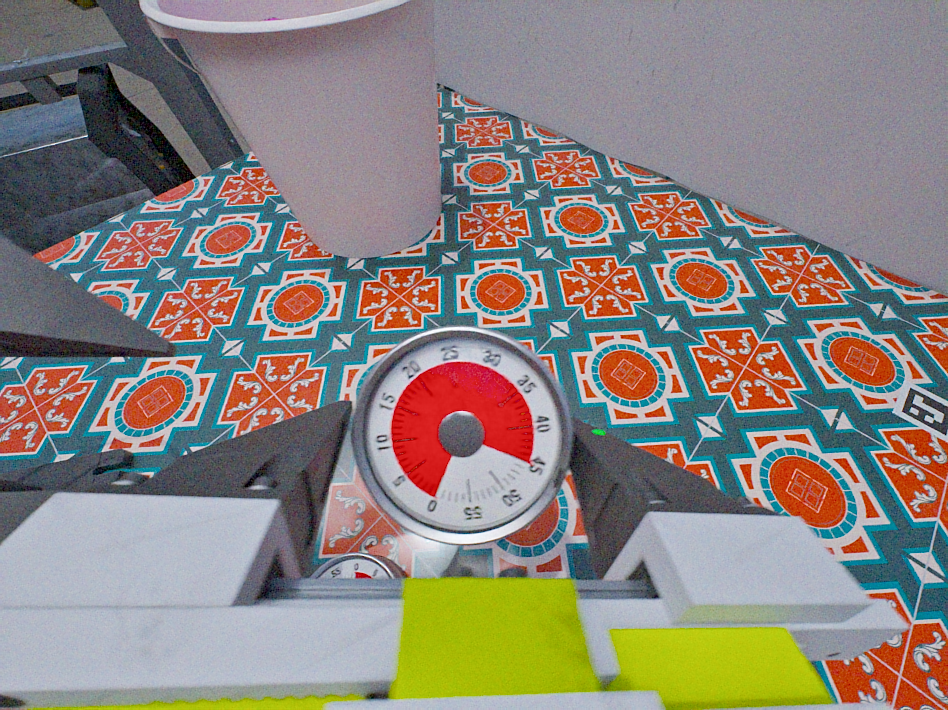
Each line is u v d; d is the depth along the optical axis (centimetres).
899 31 35.5
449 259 50.7
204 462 8.9
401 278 49.0
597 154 63.2
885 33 36.1
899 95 38.1
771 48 41.9
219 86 33.5
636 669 6.8
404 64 34.4
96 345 11.0
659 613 7.8
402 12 31.4
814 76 41.0
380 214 45.2
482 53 66.7
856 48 37.8
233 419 38.9
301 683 5.3
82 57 83.8
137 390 41.0
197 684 5.1
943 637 28.0
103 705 5.3
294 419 11.9
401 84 35.3
